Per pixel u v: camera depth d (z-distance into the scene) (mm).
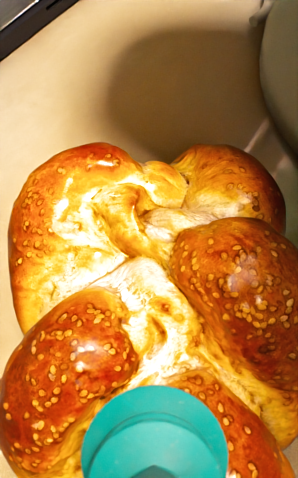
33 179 191
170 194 190
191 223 170
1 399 155
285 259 149
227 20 250
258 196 179
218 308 148
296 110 204
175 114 242
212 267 148
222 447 96
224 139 232
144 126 245
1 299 238
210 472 83
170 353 158
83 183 186
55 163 189
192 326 162
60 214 183
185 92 245
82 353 145
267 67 216
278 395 157
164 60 253
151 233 174
